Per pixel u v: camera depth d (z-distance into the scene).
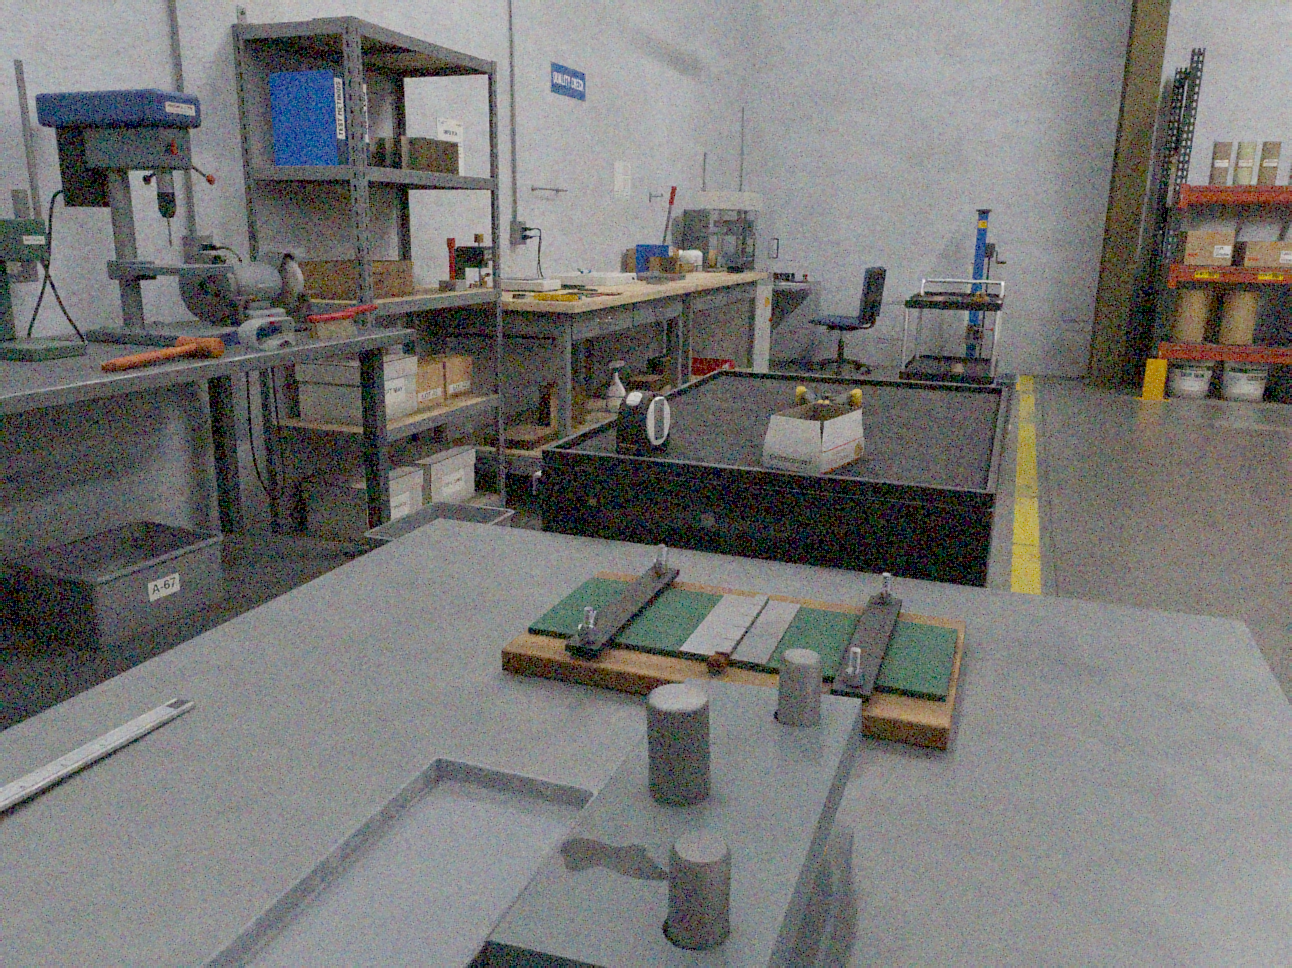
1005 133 8.328
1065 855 0.501
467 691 0.668
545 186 5.296
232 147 3.208
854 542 0.972
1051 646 0.753
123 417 2.915
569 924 0.315
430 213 4.305
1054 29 8.036
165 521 3.100
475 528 1.026
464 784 0.550
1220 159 7.069
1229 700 0.670
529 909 0.323
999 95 8.280
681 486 1.023
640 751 0.421
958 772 0.577
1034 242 8.435
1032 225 8.412
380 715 0.634
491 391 4.965
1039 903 0.465
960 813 0.536
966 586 0.878
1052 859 0.498
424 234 4.278
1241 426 6.461
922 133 8.551
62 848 0.496
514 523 4.156
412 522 2.935
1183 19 7.719
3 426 2.569
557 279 5.194
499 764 0.579
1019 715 0.645
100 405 2.837
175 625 2.492
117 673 2.224
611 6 5.864
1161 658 0.735
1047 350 8.589
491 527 1.030
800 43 8.734
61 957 0.423
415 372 3.681
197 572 2.565
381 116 3.918
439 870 0.478
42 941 0.432
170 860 0.488
